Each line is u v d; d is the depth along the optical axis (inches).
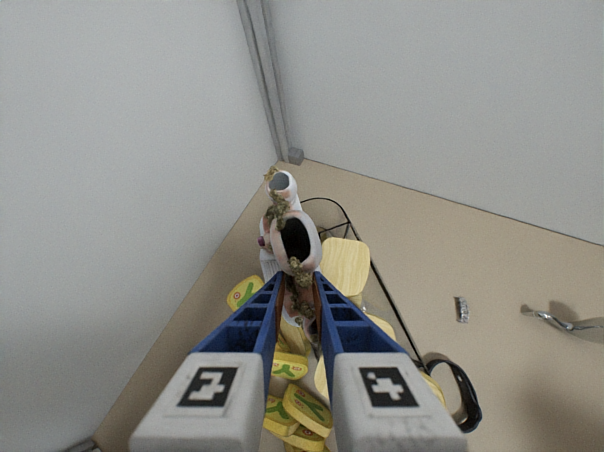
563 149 9.72
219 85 10.62
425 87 10.18
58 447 9.85
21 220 6.14
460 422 10.12
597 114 8.22
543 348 11.01
